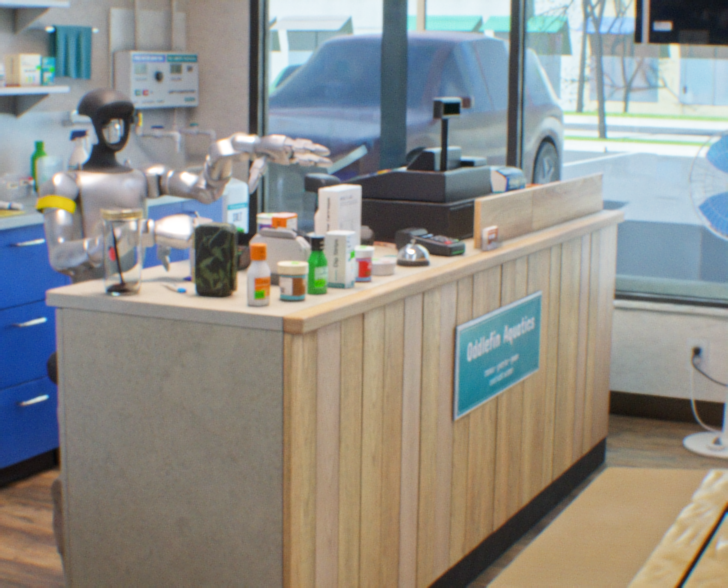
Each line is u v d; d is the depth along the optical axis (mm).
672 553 756
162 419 2854
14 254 4422
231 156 3186
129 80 5742
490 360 3714
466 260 3502
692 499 857
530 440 4120
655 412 5573
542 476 4269
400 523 3266
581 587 715
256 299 2783
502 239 3901
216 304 2808
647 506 851
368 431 3056
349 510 3002
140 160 6011
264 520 2778
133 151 5957
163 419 2853
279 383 2719
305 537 2816
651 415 5582
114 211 2859
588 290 4561
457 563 3656
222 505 2818
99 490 2953
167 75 5987
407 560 3325
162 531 2894
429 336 3329
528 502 4174
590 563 752
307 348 2758
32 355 4547
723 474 908
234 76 6223
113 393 2901
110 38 5733
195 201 5389
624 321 5584
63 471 2993
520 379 3960
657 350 5539
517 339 3905
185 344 2804
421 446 3340
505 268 3787
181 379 2820
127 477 2915
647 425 5478
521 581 732
